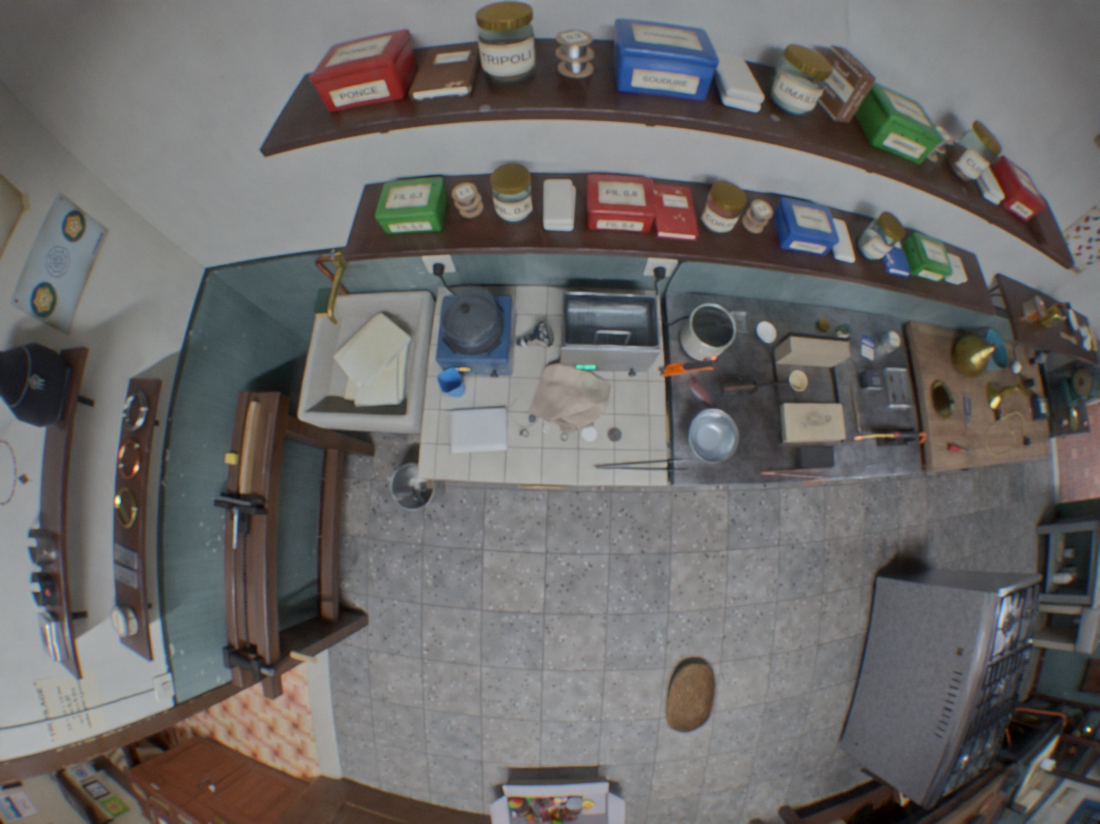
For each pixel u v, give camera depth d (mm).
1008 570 1692
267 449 1173
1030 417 1129
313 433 1440
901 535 1841
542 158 751
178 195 699
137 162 542
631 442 1156
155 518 844
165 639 771
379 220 707
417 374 1216
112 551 652
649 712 1681
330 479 1732
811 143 424
